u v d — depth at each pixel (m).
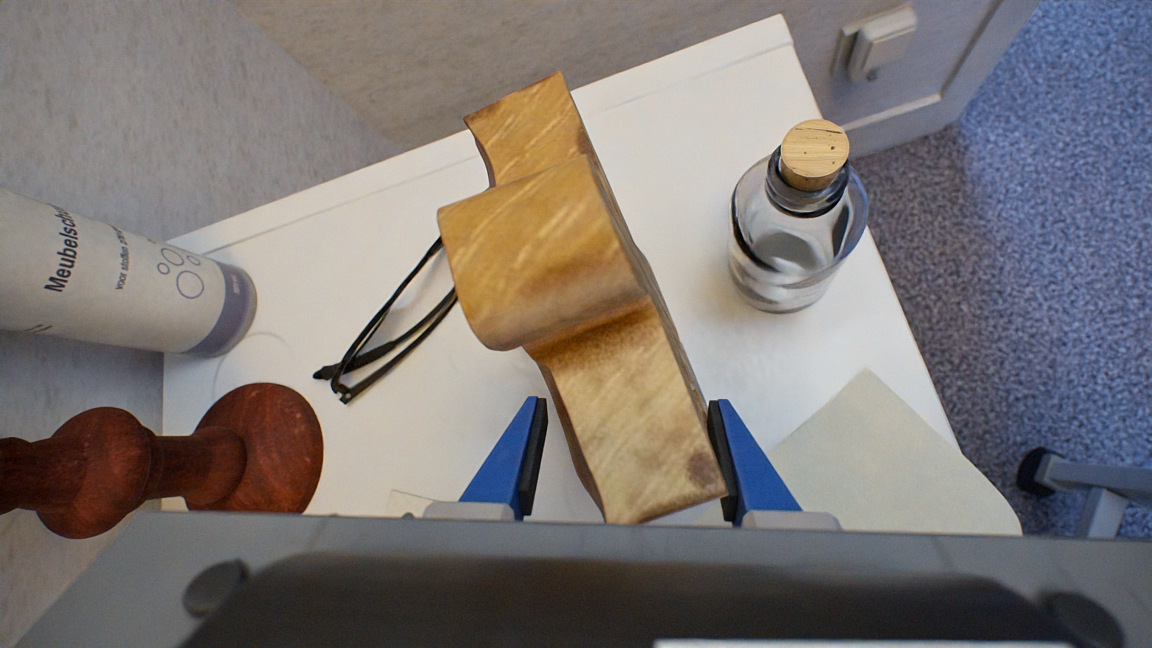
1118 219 0.839
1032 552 0.063
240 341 0.281
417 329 0.252
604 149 0.254
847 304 0.211
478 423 0.237
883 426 0.197
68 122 0.293
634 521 0.097
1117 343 0.801
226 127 0.404
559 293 0.086
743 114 0.241
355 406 0.255
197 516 0.071
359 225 0.280
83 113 0.303
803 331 0.213
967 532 0.183
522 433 0.112
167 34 0.375
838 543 0.064
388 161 0.285
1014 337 0.836
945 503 0.186
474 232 0.086
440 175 0.274
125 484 0.185
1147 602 0.057
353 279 0.273
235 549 0.066
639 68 0.260
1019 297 0.847
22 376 0.242
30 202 0.200
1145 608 0.057
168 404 0.284
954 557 0.062
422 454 0.241
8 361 0.239
